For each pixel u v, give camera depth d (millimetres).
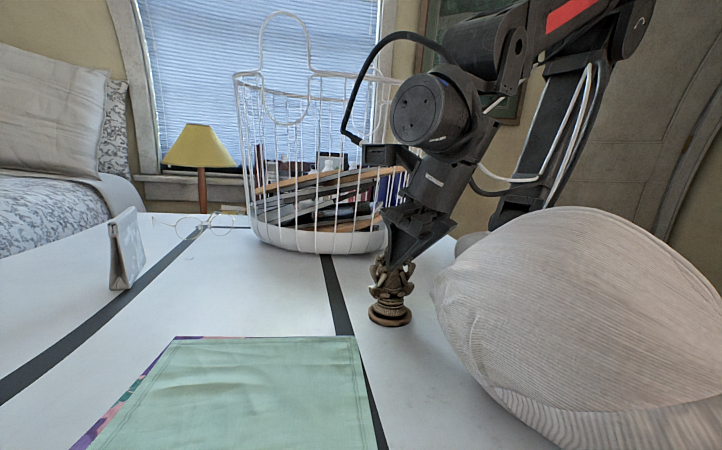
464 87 328
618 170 2211
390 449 279
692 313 209
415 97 331
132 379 342
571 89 504
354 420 300
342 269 651
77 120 1356
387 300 462
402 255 437
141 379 338
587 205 2244
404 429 299
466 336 283
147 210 1756
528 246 245
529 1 354
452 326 304
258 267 636
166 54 1632
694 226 2293
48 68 1373
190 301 496
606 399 209
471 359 302
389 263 450
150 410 302
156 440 276
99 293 508
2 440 296
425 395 340
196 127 1506
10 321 442
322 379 347
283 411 305
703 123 2199
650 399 200
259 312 476
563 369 216
